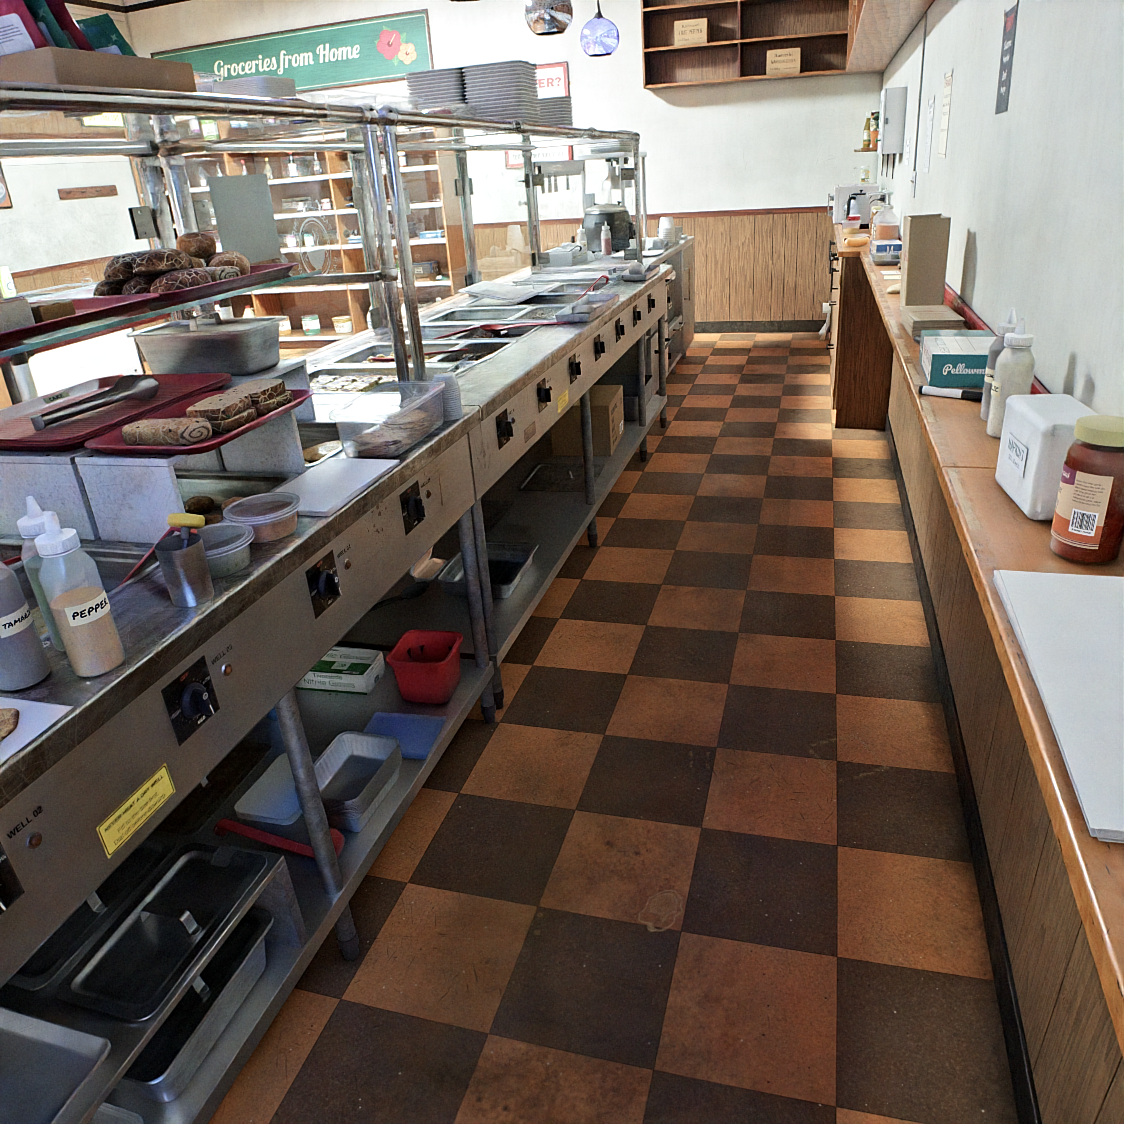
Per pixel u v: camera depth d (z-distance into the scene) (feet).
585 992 5.147
